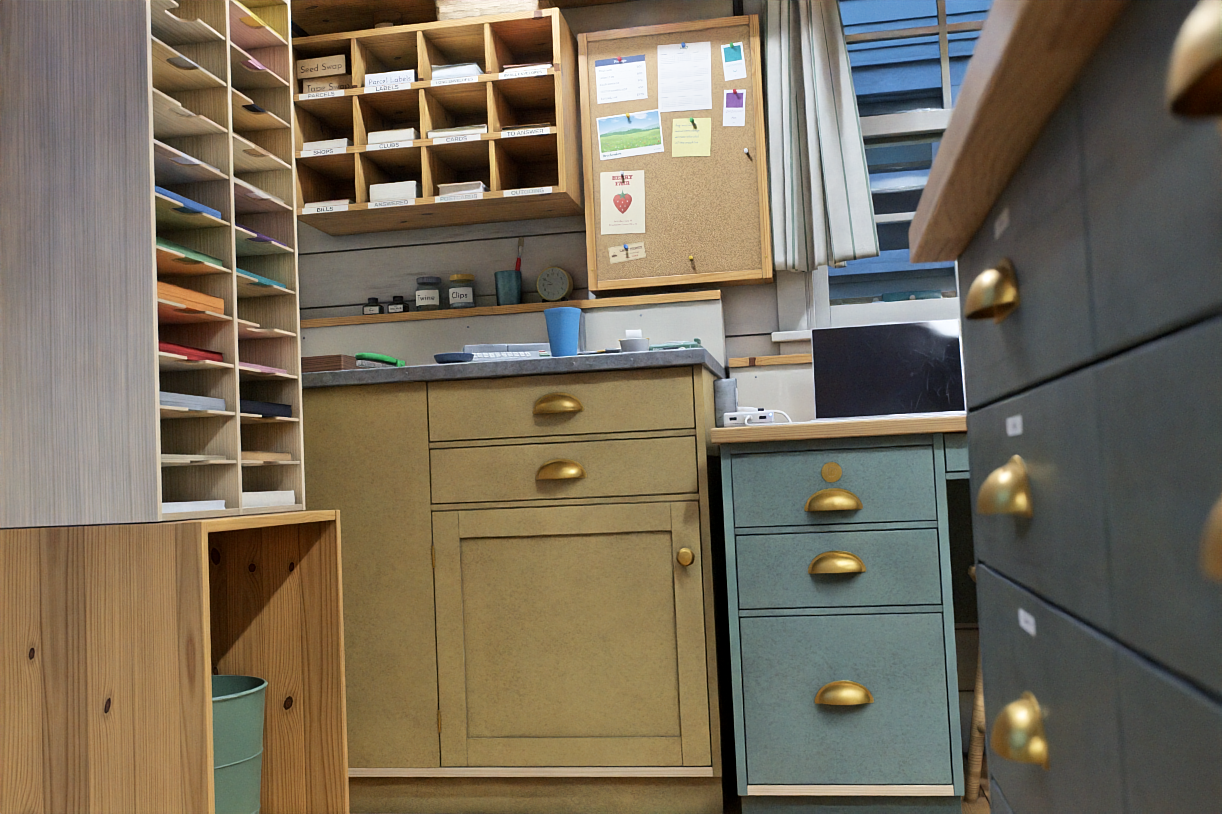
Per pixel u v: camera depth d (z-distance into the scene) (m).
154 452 1.794
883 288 4.661
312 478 2.458
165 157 1.921
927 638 2.138
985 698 1.072
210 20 2.091
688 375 2.332
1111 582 0.578
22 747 1.809
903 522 2.156
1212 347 0.409
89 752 1.789
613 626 2.341
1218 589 0.417
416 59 2.945
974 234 1.002
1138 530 0.519
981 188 0.835
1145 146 0.477
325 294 3.034
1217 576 0.330
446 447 2.413
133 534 1.793
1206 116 0.376
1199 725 0.447
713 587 2.314
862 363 2.544
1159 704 0.501
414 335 2.902
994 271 0.816
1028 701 0.822
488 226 2.966
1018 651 0.869
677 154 2.809
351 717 2.419
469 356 2.450
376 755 2.406
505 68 2.764
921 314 2.794
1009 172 0.792
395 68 3.001
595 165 2.843
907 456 2.160
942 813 2.148
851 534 2.170
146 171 1.818
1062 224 0.640
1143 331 0.494
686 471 2.324
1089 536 0.615
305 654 2.266
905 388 2.509
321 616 2.264
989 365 0.936
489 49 2.729
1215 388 0.409
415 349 2.900
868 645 2.156
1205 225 0.410
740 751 2.187
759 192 2.765
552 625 2.363
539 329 2.848
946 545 2.140
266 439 2.307
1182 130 0.429
